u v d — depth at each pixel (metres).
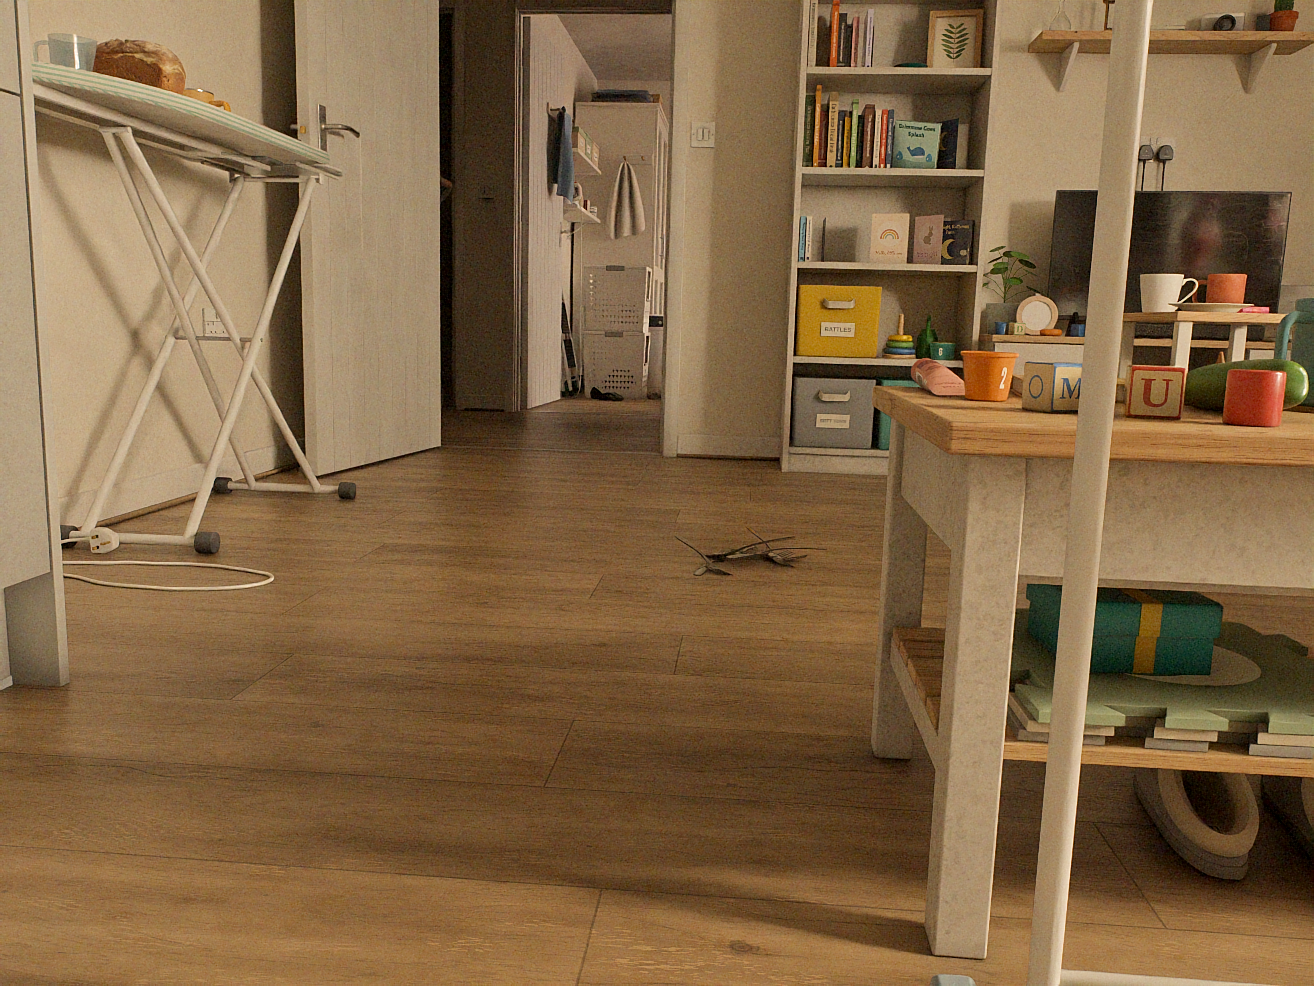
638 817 1.048
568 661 1.524
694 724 1.297
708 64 3.719
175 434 2.705
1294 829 1.039
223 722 1.262
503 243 5.564
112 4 2.370
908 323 3.764
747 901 0.900
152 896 0.883
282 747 1.194
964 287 3.637
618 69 8.101
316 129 3.040
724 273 3.825
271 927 0.843
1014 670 0.936
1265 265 3.451
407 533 2.399
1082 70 3.616
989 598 0.780
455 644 1.590
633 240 7.515
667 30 6.992
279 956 0.805
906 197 3.699
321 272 3.113
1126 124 0.465
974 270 3.444
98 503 2.199
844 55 3.497
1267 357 3.290
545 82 5.860
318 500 2.795
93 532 2.111
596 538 2.401
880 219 3.513
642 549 2.297
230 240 2.948
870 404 3.554
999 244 3.726
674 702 1.371
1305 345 0.944
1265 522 0.765
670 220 3.802
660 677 1.466
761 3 3.673
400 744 1.211
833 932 0.857
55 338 2.222
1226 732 0.857
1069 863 0.521
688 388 3.899
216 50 2.831
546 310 6.139
